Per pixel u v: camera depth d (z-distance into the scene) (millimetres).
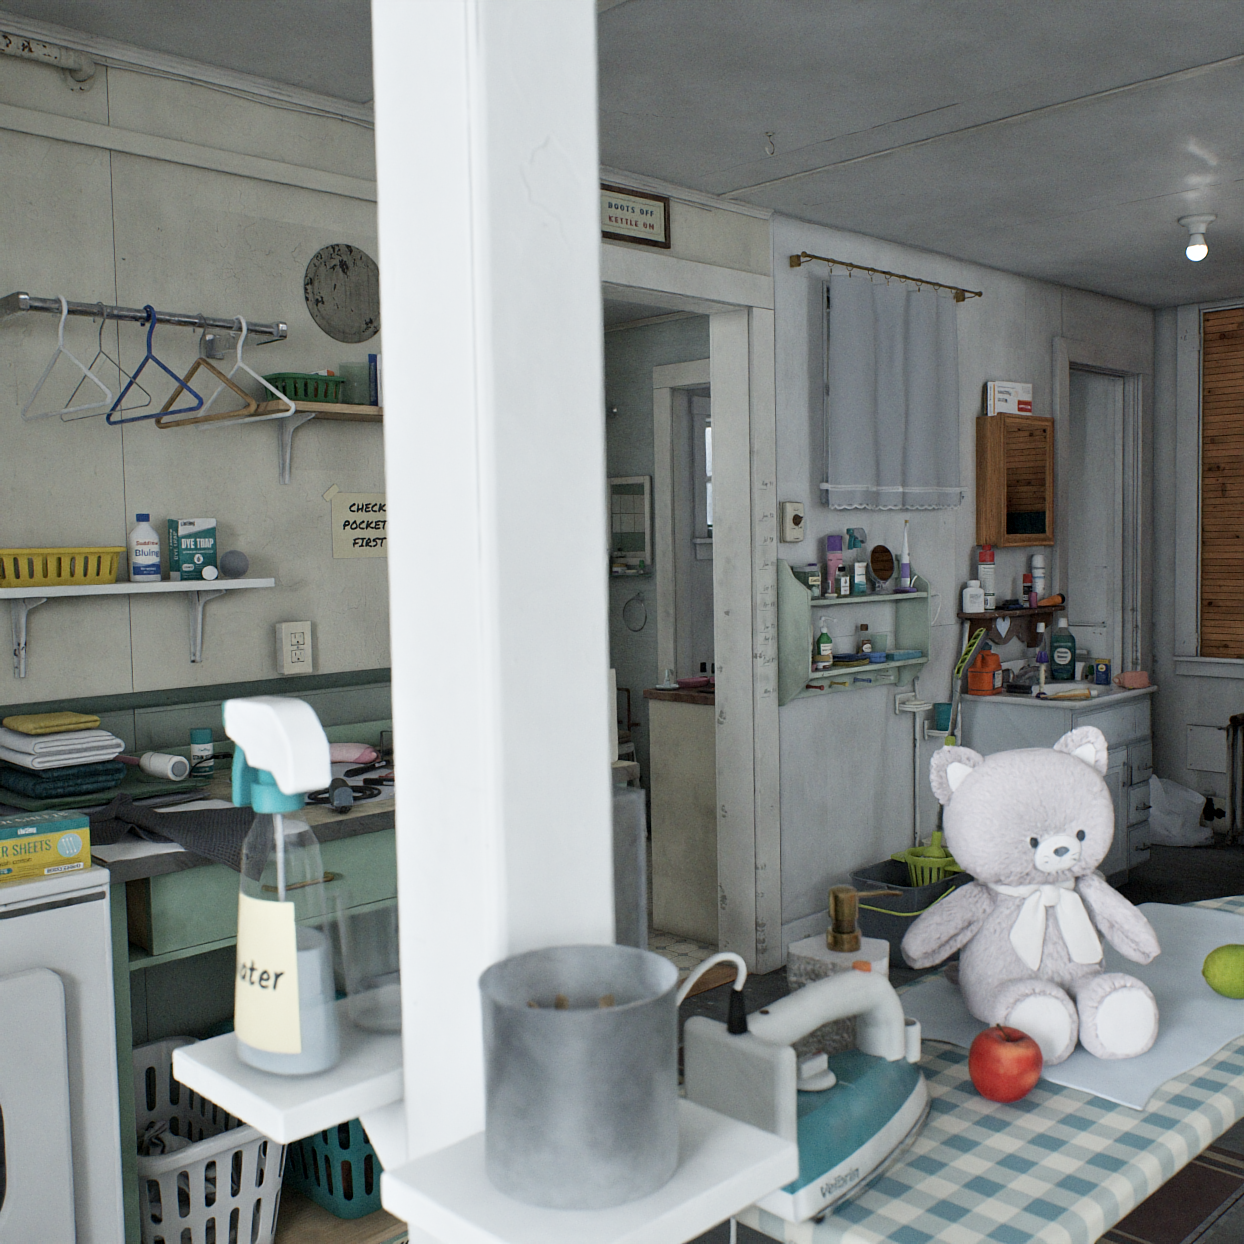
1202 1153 2868
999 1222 942
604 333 6174
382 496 3077
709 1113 742
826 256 4246
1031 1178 1005
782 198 3884
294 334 2903
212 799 2465
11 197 2475
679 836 4493
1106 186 3818
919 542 4680
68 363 2559
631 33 2594
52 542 2548
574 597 765
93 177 2582
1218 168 3649
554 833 760
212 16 2472
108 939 1891
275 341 2599
